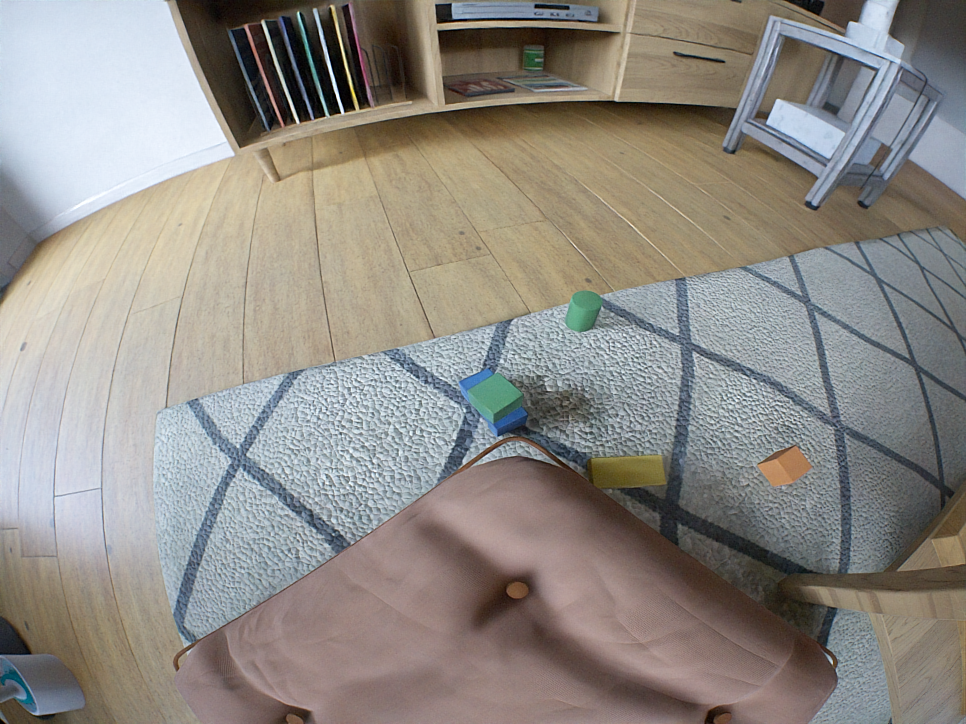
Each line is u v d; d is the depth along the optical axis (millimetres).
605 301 536
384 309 546
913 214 821
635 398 444
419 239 642
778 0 480
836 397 432
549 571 252
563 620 219
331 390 455
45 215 778
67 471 376
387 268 599
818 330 503
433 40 574
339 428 425
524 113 1051
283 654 187
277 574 321
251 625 212
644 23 589
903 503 325
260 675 171
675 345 489
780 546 324
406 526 274
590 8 576
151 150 826
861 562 290
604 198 720
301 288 579
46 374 484
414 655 195
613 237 640
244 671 177
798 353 478
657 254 614
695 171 818
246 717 147
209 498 368
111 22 359
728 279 566
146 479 384
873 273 593
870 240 668
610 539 254
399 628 205
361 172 812
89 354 510
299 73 601
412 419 433
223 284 595
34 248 810
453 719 154
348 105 739
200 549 329
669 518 357
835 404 425
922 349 476
